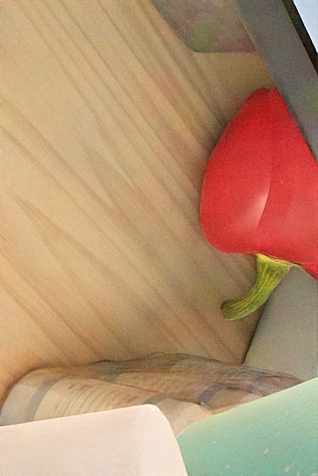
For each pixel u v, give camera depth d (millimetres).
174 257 447
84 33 379
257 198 427
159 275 438
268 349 502
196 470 79
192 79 444
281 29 267
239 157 433
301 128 306
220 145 444
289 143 423
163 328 445
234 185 432
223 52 429
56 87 369
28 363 372
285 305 511
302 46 270
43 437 53
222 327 489
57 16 365
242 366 507
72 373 395
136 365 431
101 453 50
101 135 394
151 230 430
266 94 447
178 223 447
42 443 52
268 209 425
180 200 446
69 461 50
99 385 349
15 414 352
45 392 351
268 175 426
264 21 267
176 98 435
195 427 87
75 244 388
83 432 52
